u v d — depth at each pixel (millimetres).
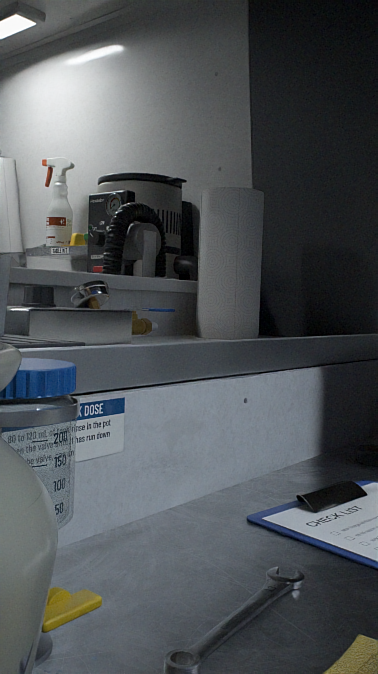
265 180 1376
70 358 559
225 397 720
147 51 1539
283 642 399
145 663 371
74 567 500
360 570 513
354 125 1231
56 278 977
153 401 624
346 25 1213
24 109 1871
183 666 353
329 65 1246
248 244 1144
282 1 1292
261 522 609
